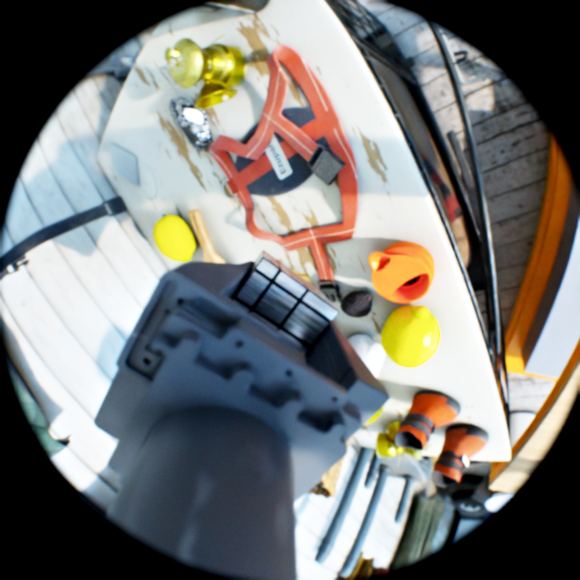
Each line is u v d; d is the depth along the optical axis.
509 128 0.626
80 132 0.556
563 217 0.555
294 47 0.262
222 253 0.513
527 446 0.447
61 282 0.484
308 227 0.383
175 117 0.374
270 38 0.267
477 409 0.403
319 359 0.148
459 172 0.757
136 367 0.101
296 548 0.061
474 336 0.341
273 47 0.272
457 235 0.789
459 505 1.454
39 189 0.475
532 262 0.664
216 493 0.057
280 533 0.058
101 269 0.547
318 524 0.808
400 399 0.482
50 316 0.456
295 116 0.303
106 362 0.517
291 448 0.092
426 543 1.103
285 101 0.302
